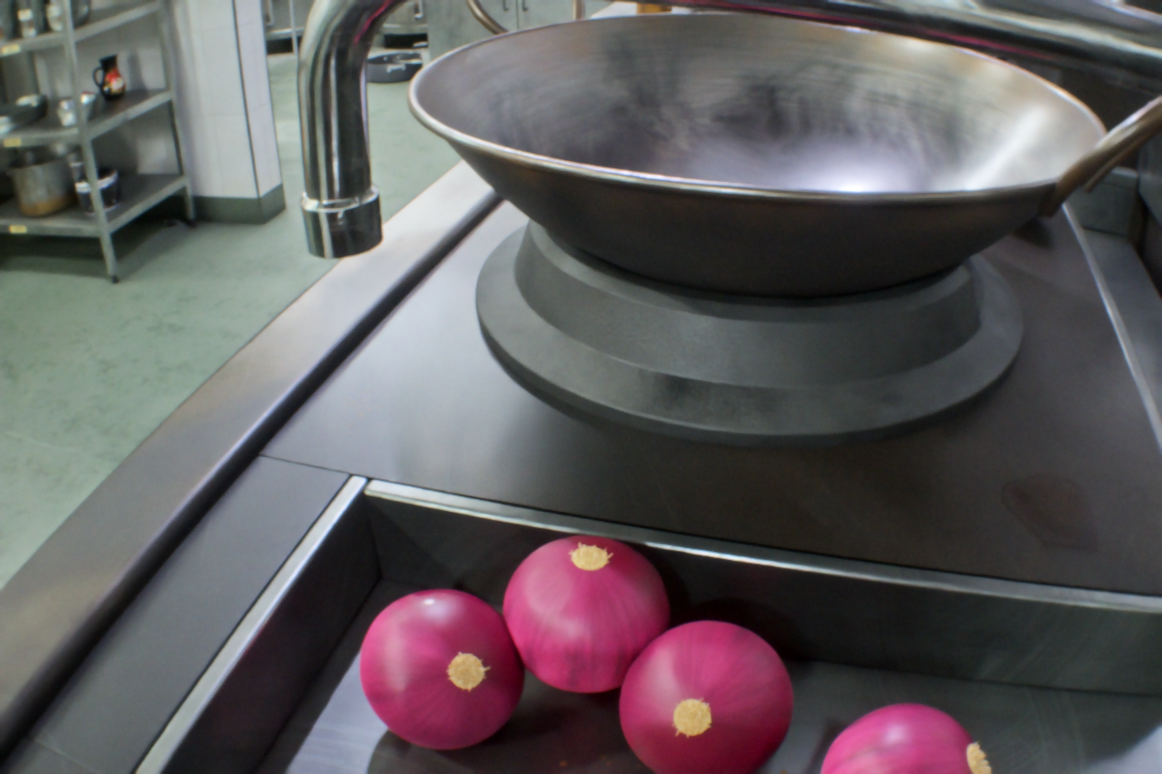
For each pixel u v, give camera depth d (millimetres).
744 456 510
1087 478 484
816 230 432
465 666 391
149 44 2763
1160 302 813
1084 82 938
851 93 752
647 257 495
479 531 480
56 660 362
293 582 430
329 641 470
